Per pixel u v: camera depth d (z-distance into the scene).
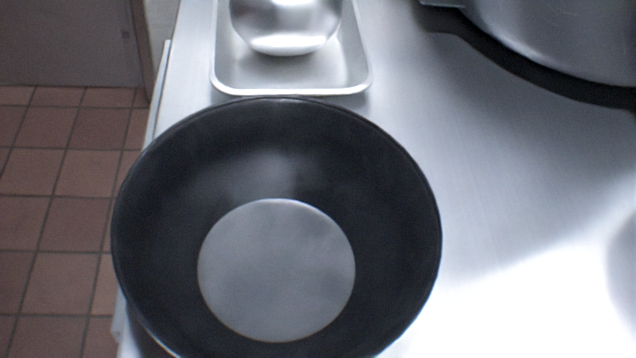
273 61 0.459
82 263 1.197
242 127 0.351
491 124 0.440
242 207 0.353
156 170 0.312
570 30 0.432
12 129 1.447
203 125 0.335
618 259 0.357
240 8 0.408
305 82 0.445
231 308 0.302
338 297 0.316
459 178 0.396
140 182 0.299
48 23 1.412
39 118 1.489
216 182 0.347
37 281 1.148
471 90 0.468
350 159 0.355
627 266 0.354
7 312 1.086
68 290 1.145
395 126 0.427
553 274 0.345
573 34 0.433
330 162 0.360
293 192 0.362
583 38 0.431
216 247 0.330
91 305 1.129
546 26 0.441
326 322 0.303
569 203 0.389
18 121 1.470
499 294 0.331
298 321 0.302
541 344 0.308
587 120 0.457
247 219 0.347
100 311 1.122
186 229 0.324
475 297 0.328
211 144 0.343
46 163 1.383
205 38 0.476
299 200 0.362
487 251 0.353
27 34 1.428
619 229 0.376
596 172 0.414
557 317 0.322
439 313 0.318
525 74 0.492
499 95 0.467
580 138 0.440
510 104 0.460
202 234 0.332
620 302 0.333
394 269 0.310
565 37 0.437
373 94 0.450
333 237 0.346
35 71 1.520
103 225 1.277
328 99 0.440
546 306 0.327
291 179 0.363
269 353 0.276
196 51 0.463
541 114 0.456
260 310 0.304
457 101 0.456
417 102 0.449
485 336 0.309
